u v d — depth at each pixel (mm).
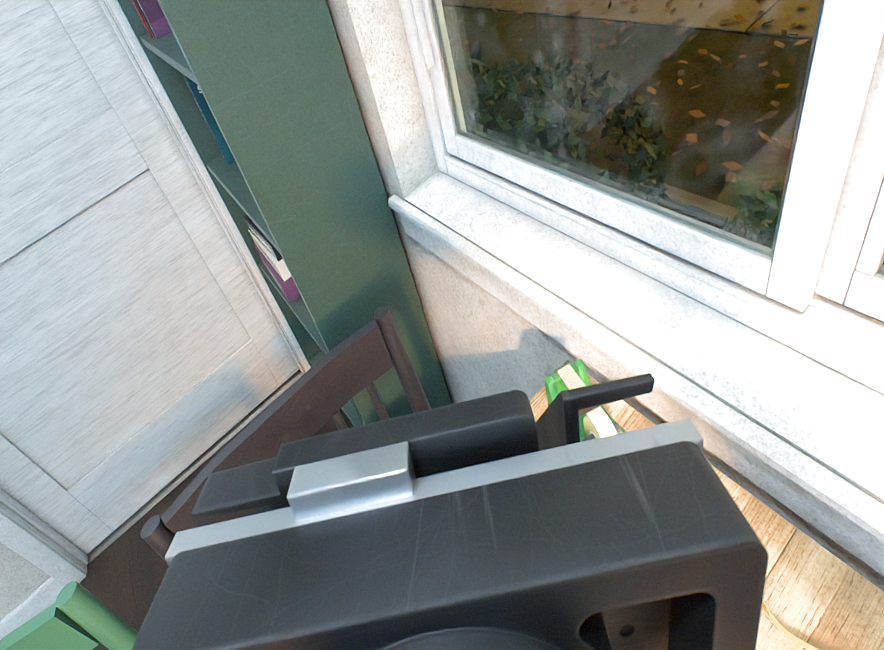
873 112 440
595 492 79
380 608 71
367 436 94
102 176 1424
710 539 68
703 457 80
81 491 1695
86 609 573
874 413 508
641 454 83
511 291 838
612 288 721
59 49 1281
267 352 1953
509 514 79
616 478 80
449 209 978
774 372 567
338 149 985
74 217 1424
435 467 93
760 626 469
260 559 83
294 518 89
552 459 87
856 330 532
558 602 70
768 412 540
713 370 591
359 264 1112
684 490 75
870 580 517
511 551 74
